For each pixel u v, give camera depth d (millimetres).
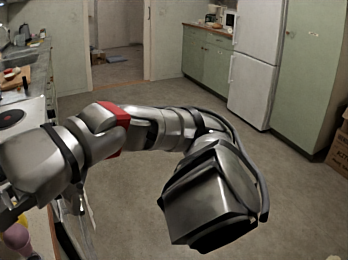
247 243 1309
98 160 249
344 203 1528
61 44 2774
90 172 1827
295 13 1737
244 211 180
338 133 1816
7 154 184
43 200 182
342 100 1821
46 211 406
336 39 1458
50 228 372
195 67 3429
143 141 306
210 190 181
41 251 324
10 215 156
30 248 279
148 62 3555
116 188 1698
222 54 2814
